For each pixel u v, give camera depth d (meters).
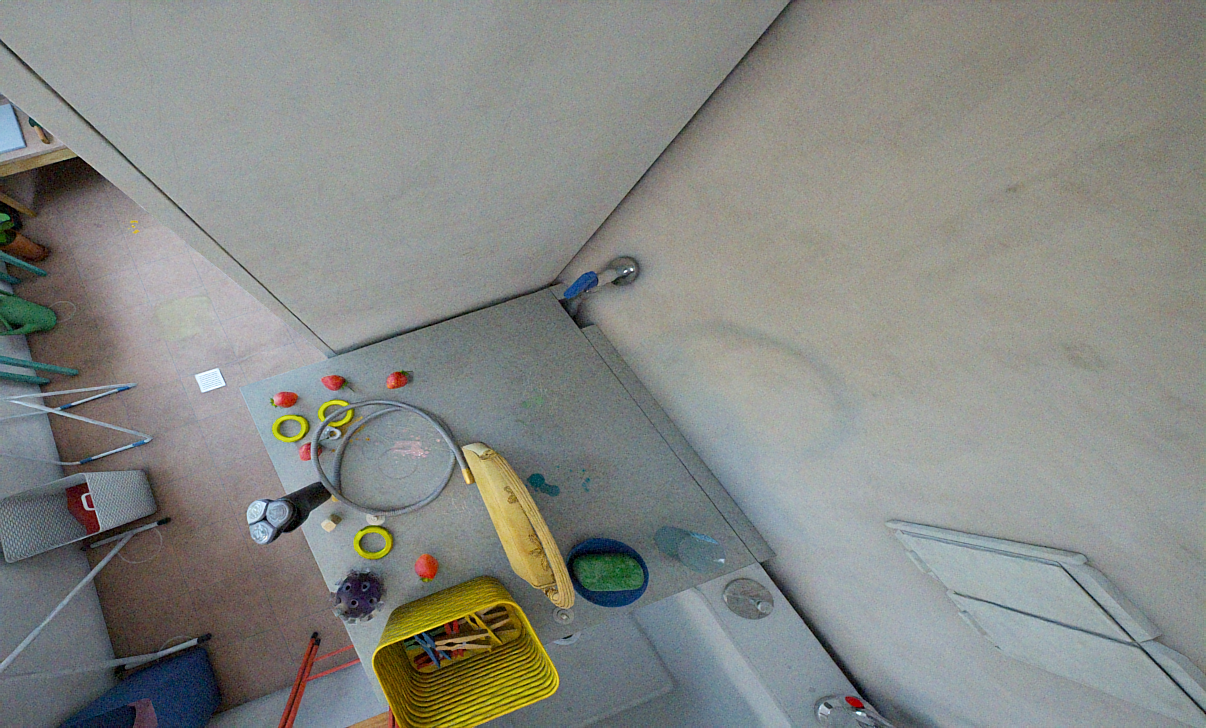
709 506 0.435
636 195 0.340
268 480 1.304
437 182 0.234
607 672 0.664
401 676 0.362
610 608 0.408
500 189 0.264
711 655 0.474
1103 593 0.197
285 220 0.221
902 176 0.190
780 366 0.300
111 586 1.221
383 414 0.476
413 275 0.355
